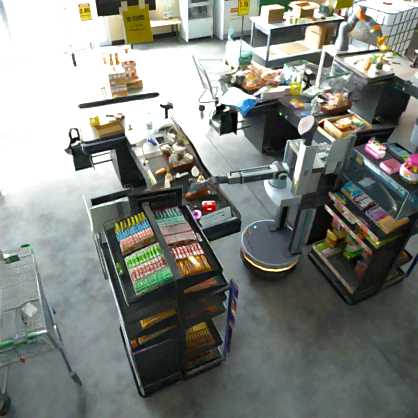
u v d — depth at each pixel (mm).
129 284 2221
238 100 4715
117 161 4461
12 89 7031
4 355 2529
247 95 4769
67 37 7754
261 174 3142
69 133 4707
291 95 4981
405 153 3129
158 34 8970
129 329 2419
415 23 7390
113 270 2532
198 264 2261
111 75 6111
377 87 5652
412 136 5564
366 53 6141
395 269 3760
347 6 3567
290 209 4169
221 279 2485
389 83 5543
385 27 6957
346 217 3356
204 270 2259
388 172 2846
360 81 5499
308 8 7254
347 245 3567
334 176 3605
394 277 3659
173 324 2469
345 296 3578
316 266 3861
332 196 3349
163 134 4266
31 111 6390
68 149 4622
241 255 3900
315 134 4326
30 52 8058
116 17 8351
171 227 2494
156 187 2942
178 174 3614
